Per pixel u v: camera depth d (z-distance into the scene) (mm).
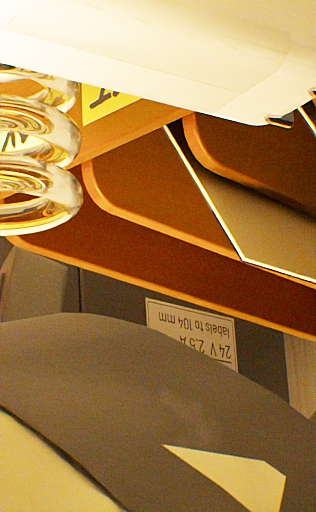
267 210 351
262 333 565
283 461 52
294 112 366
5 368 54
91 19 183
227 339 543
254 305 467
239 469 51
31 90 374
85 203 410
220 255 459
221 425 53
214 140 331
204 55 197
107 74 201
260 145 347
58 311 78
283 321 478
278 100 215
